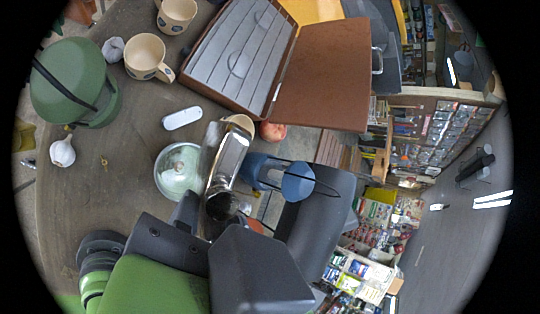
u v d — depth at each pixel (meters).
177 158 0.357
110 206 0.269
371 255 1.615
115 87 0.192
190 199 0.099
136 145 0.302
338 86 0.356
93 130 0.227
